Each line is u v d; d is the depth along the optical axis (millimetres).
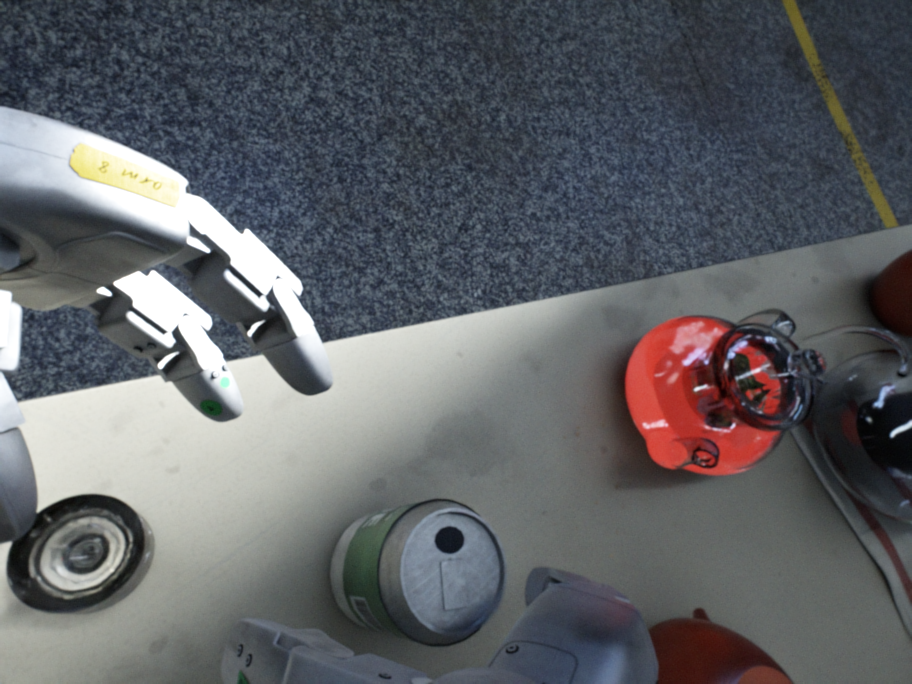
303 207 1290
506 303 1420
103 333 289
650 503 499
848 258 692
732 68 2012
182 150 1226
